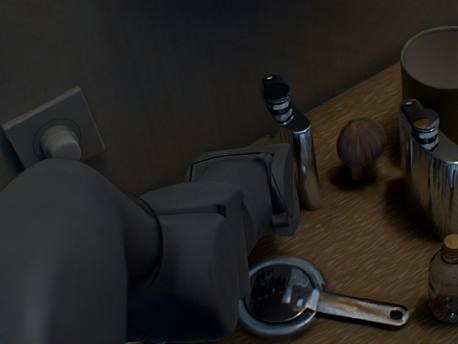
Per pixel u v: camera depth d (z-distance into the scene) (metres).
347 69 0.920
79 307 0.175
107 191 0.248
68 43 0.700
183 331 0.386
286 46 0.846
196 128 0.848
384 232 0.763
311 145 0.734
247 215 0.507
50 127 0.733
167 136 0.832
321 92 0.920
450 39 0.781
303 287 0.720
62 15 0.679
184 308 0.367
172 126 0.828
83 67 0.724
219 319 0.380
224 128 0.871
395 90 0.900
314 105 0.927
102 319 0.185
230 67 0.821
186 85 0.804
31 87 0.706
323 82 0.912
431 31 0.775
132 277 0.305
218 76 0.820
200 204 0.448
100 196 0.228
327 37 0.871
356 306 0.699
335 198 0.804
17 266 0.168
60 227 0.188
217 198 0.453
